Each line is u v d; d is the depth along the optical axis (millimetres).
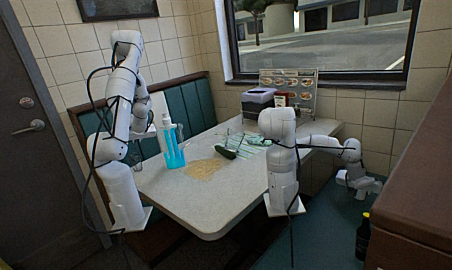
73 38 1444
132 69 860
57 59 1407
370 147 1429
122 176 779
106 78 1614
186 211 889
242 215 854
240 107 2042
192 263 1590
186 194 988
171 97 1882
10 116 1316
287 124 683
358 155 1007
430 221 318
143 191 1056
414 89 1189
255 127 1549
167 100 1864
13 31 1256
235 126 1619
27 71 1320
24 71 1324
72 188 1595
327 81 1504
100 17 1509
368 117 1377
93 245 1760
